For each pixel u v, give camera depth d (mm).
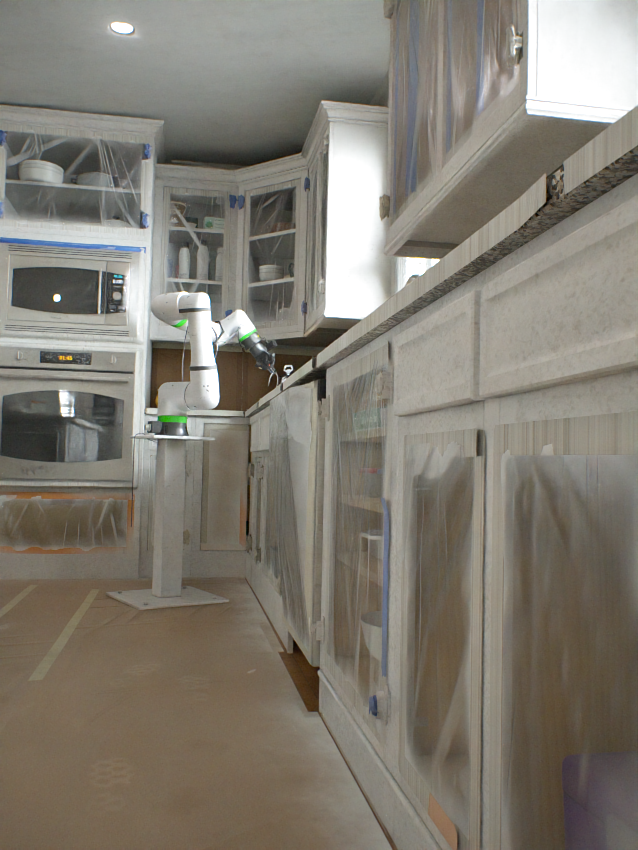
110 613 3185
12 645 2610
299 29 3368
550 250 755
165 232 4587
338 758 1670
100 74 3803
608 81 1575
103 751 1679
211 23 3338
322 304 3798
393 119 2601
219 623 3038
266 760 1649
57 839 1286
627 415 648
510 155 1887
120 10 3258
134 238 4217
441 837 1067
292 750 1711
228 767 1607
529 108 1537
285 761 1646
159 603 3358
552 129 1738
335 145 3754
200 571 4238
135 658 2472
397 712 1296
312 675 2331
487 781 918
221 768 1601
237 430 4320
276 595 2925
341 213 3742
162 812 1394
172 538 3526
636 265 618
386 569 1381
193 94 3988
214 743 1742
